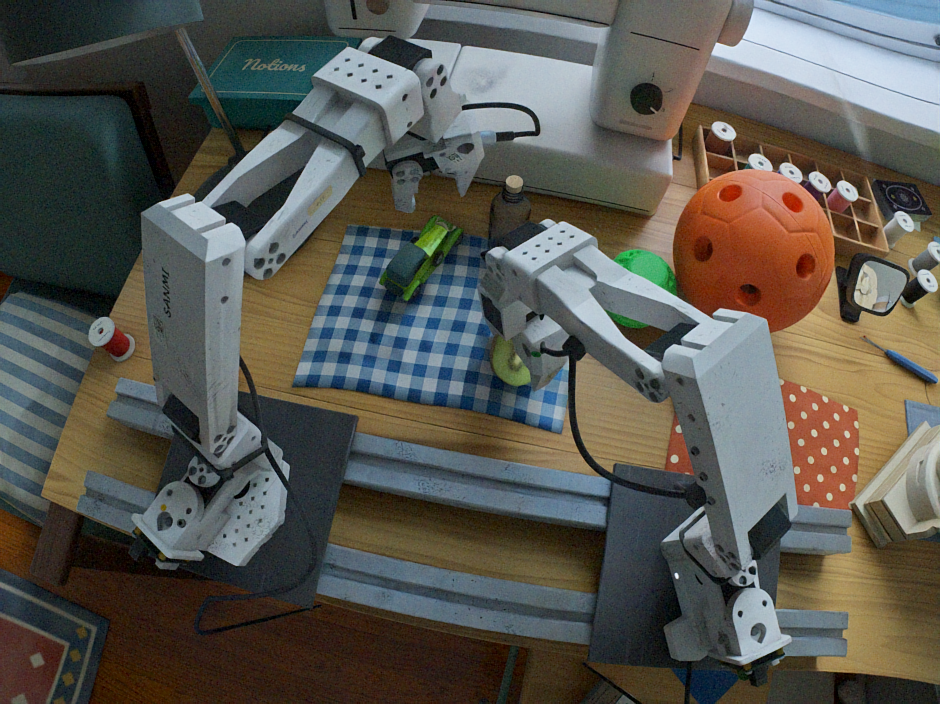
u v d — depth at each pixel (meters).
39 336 0.722
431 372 0.486
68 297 0.890
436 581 0.377
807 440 0.464
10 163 0.615
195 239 0.200
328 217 0.556
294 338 0.499
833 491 0.442
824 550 0.384
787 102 0.609
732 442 0.225
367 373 0.485
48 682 0.939
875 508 0.412
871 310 0.479
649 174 0.498
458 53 0.570
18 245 0.781
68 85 0.616
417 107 0.263
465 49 0.568
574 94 0.538
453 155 0.342
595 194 0.544
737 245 0.395
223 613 1.042
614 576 0.374
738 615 0.299
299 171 0.554
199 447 0.296
